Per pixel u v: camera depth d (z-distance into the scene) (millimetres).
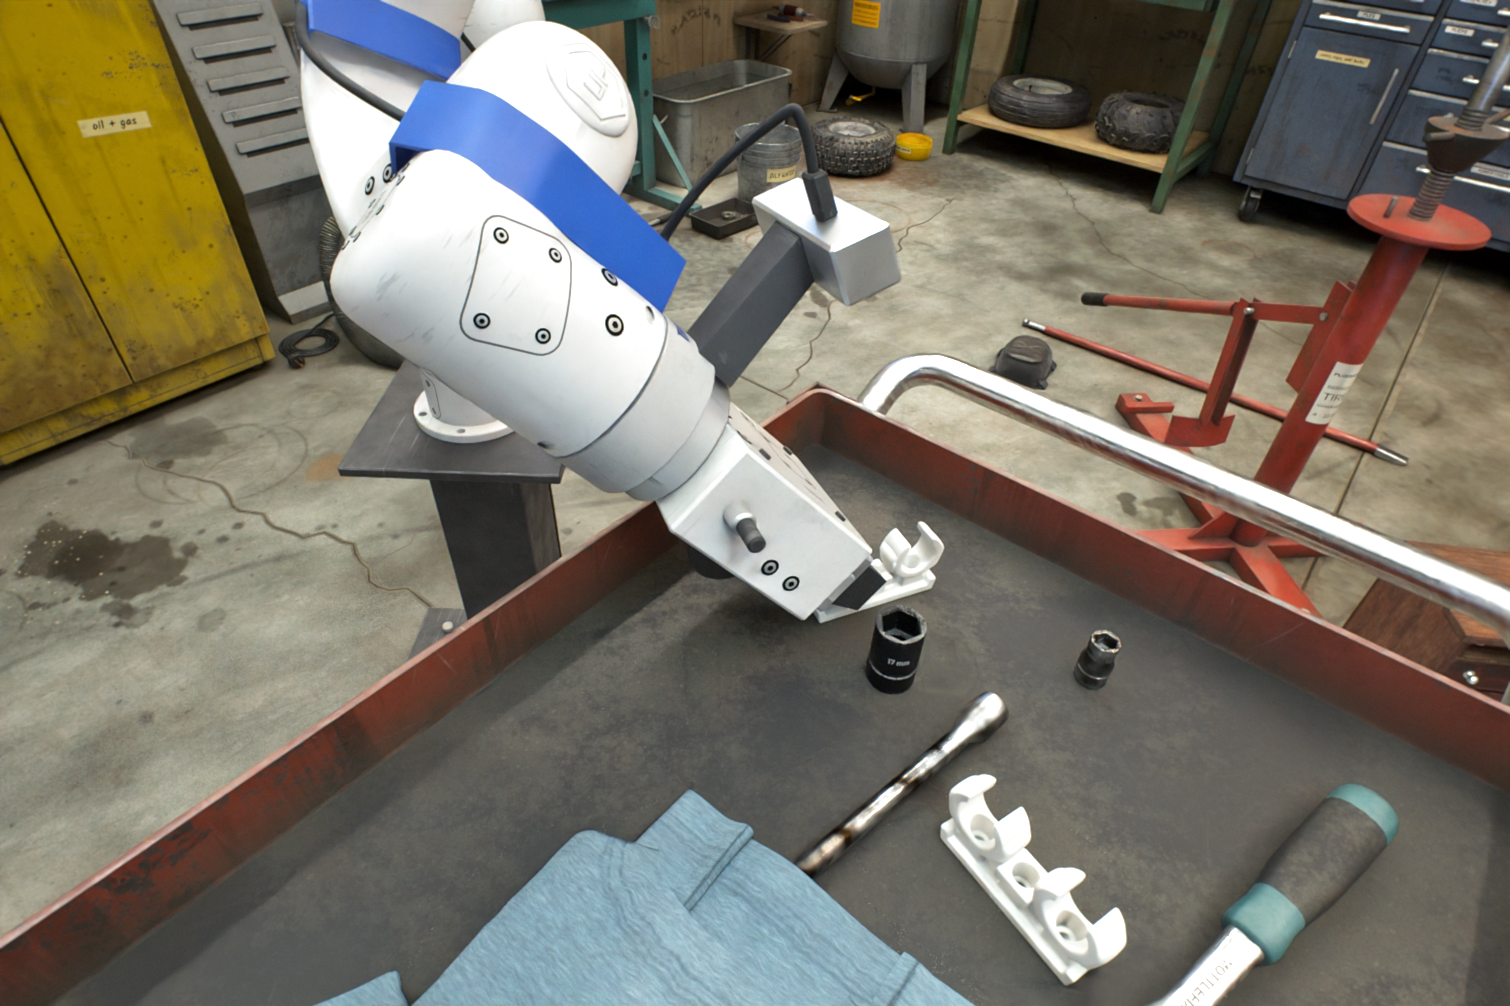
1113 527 459
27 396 1702
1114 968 326
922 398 2112
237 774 1264
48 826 1190
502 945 311
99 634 1454
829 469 556
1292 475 1557
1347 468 1955
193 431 1900
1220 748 403
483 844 354
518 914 320
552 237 300
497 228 282
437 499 932
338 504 1732
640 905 327
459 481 915
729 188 3142
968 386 545
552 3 2374
